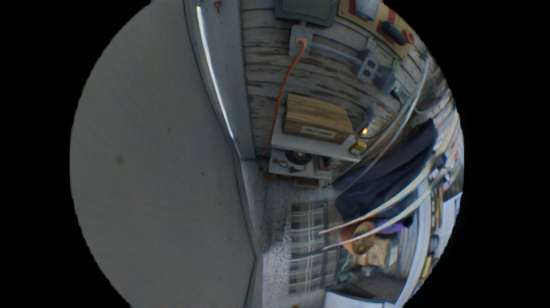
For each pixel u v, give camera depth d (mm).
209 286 80
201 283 72
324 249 647
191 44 136
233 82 367
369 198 668
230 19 132
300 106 345
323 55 234
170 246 67
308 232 722
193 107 201
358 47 149
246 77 369
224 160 433
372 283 242
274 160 623
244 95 425
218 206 251
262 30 192
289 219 776
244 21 155
